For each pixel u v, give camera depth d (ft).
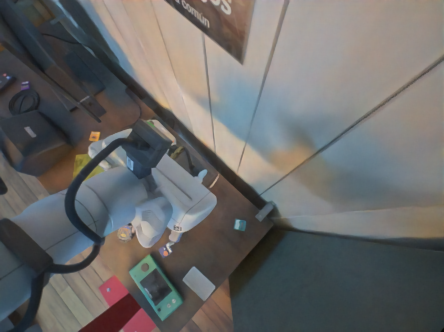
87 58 2.803
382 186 0.773
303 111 0.790
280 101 0.848
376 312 0.719
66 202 0.578
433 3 0.341
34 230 0.570
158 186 0.951
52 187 2.322
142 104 2.603
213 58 0.983
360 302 0.807
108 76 2.722
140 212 0.825
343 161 0.834
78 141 2.472
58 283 4.175
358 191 0.909
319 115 0.743
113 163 0.993
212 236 2.167
